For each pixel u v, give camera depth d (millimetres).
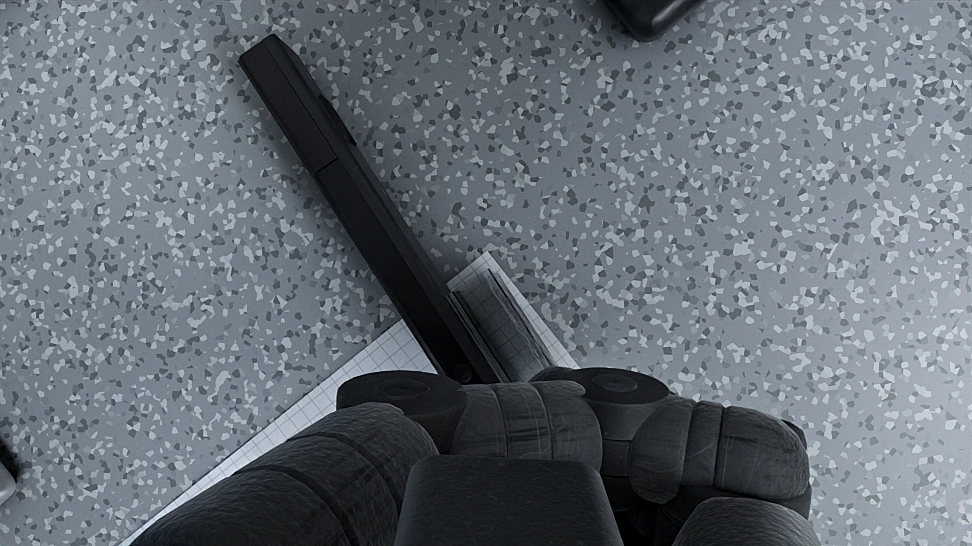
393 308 247
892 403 235
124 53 255
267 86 225
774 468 126
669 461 131
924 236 234
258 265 251
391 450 111
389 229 222
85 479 256
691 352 240
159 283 254
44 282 257
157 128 254
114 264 255
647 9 223
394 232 222
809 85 236
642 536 146
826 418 236
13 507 258
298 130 224
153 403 254
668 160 240
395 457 111
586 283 242
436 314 221
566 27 243
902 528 234
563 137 243
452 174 246
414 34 247
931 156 233
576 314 243
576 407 134
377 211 222
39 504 258
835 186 236
